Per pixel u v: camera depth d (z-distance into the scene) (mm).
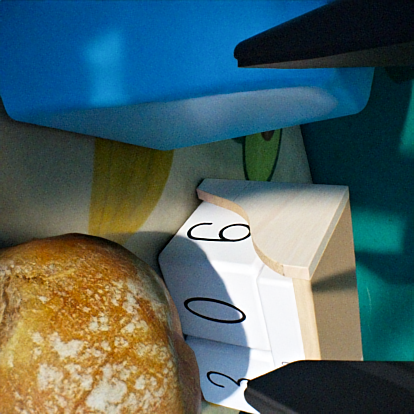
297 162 411
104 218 217
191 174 274
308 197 247
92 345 136
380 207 457
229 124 190
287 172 393
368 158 428
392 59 63
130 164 230
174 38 142
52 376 130
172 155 258
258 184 267
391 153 416
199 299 250
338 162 443
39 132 183
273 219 238
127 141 214
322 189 250
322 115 181
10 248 163
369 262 507
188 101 155
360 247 498
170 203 259
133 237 234
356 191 456
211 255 239
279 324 230
